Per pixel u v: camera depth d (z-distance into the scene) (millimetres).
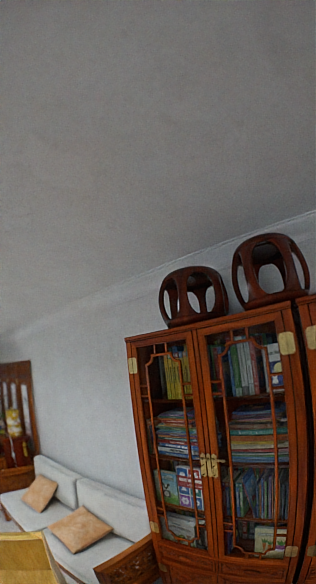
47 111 476
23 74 340
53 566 594
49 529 1246
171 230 1210
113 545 1196
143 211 1026
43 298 1994
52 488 1795
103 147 653
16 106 425
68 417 2224
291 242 1009
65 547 1080
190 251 1470
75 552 1026
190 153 723
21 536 789
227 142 678
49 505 1721
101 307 2094
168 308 1690
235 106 536
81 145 627
